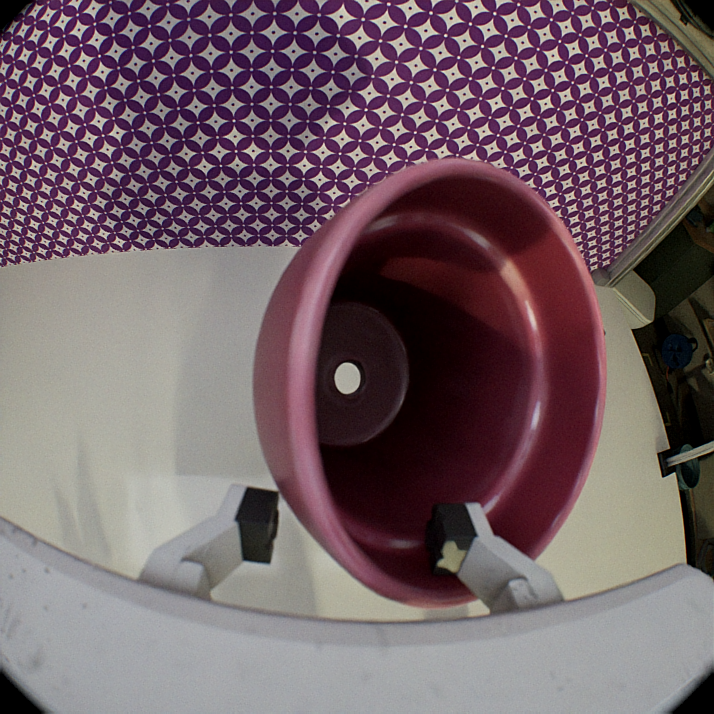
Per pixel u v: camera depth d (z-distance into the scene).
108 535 0.382
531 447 0.148
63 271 0.564
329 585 0.414
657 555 0.476
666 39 0.222
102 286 0.564
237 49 0.317
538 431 0.150
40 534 0.348
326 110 0.420
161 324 0.551
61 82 0.268
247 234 0.628
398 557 0.107
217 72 0.341
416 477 0.165
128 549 0.381
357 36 0.321
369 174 0.532
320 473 0.065
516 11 0.272
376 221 0.108
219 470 0.463
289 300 0.071
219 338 0.558
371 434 0.203
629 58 0.289
